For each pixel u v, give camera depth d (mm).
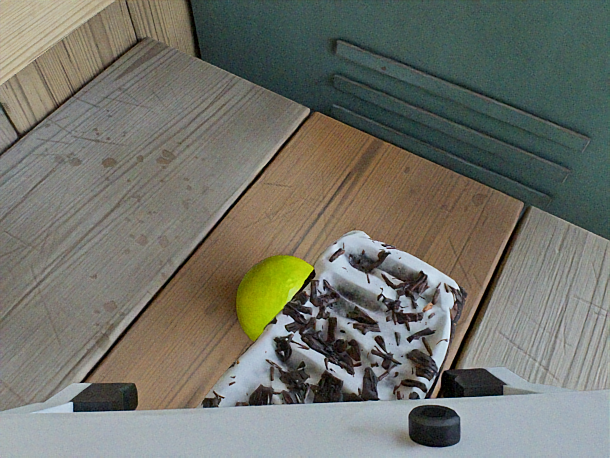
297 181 325
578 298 281
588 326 272
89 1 327
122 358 261
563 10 274
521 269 291
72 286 283
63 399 108
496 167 377
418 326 123
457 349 266
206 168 330
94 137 344
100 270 289
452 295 130
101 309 276
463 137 368
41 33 307
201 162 333
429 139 393
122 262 292
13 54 297
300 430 64
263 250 296
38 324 271
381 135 411
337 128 351
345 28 361
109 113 357
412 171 330
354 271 134
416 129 393
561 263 293
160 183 323
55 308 276
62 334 268
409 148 405
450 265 292
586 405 68
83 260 292
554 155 343
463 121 364
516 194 380
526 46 300
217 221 311
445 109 365
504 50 309
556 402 70
